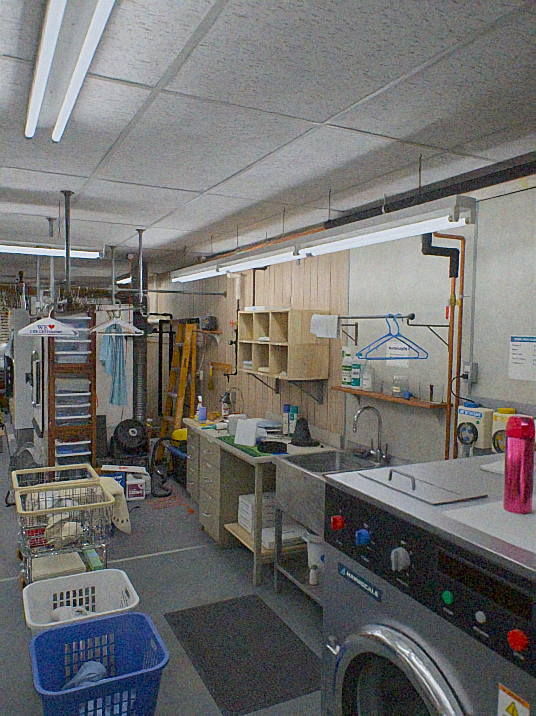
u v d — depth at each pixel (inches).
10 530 182.53
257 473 144.74
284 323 165.99
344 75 63.95
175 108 74.67
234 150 91.95
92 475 156.58
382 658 53.98
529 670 40.43
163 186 117.21
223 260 164.04
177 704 100.30
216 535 171.29
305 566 140.80
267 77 64.81
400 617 53.36
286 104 72.64
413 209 90.78
